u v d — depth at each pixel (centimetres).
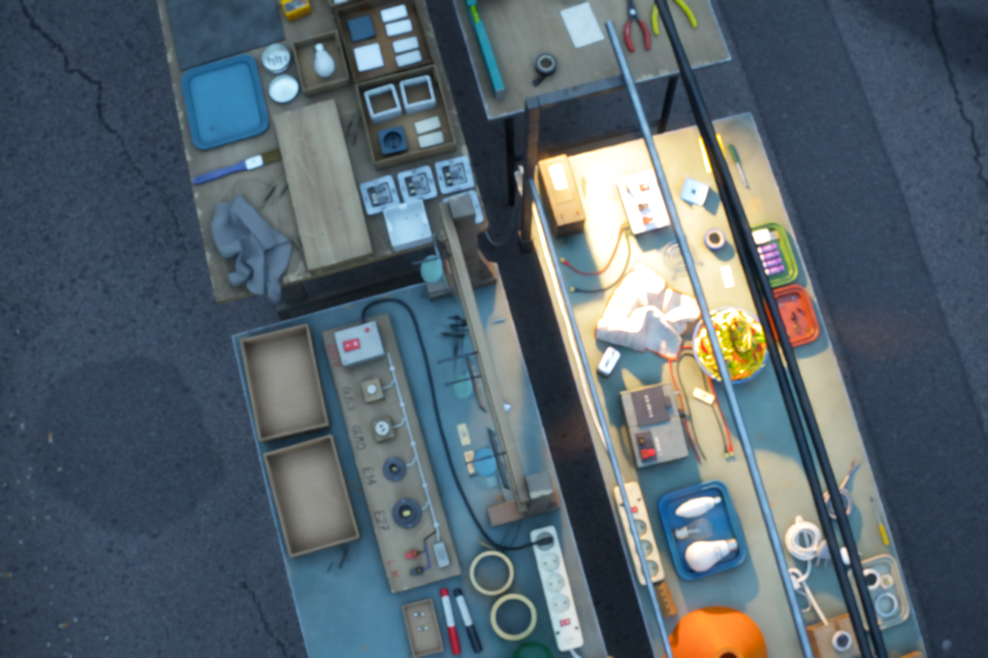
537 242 252.3
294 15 251.9
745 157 256.7
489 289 250.0
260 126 247.0
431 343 247.4
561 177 245.6
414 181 243.1
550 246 210.8
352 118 248.4
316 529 238.1
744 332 240.5
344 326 246.0
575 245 252.2
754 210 253.8
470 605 234.9
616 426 243.2
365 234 239.5
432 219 243.1
